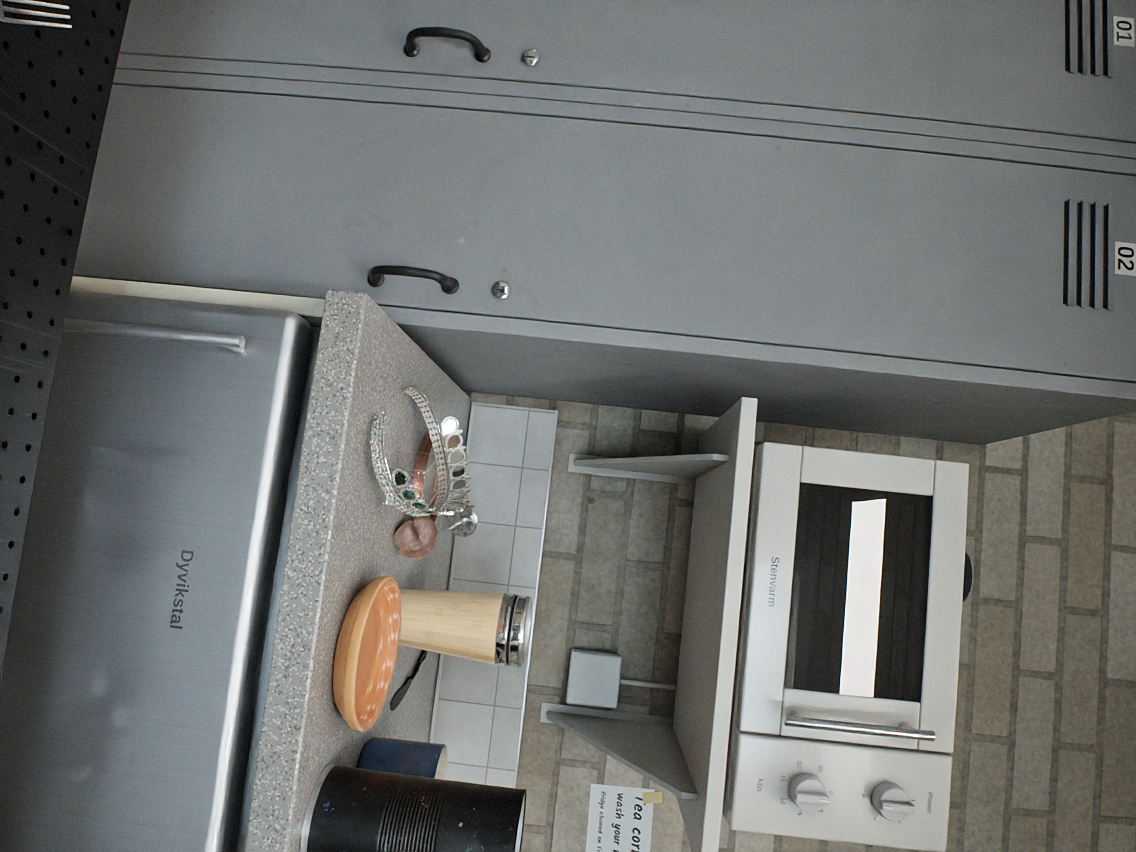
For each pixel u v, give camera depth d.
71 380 0.732
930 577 0.915
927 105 0.924
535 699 1.284
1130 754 1.246
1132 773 1.242
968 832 1.238
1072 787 1.242
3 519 0.573
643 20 0.948
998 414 1.044
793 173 0.917
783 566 0.921
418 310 0.908
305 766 0.699
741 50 0.939
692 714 1.058
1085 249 0.895
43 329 0.595
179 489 0.716
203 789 0.680
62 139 0.591
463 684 1.282
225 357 0.731
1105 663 1.266
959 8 0.940
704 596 1.067
